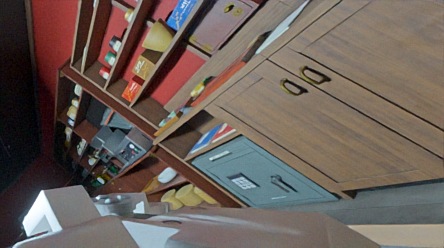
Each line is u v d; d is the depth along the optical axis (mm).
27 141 3925
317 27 611
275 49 705
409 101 598
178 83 1349
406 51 544
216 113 1015
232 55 1027
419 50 530
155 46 1127
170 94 1449
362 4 534
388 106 628
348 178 840
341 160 812
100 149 2165
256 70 784
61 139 3281
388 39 549
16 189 4904
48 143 4228
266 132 927
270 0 814
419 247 109
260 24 881
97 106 2129
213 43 1006
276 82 769
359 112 679
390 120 645
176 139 1486
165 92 1465
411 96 590
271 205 1216
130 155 1773
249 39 941
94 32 1335
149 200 2250
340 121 727
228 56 1042
